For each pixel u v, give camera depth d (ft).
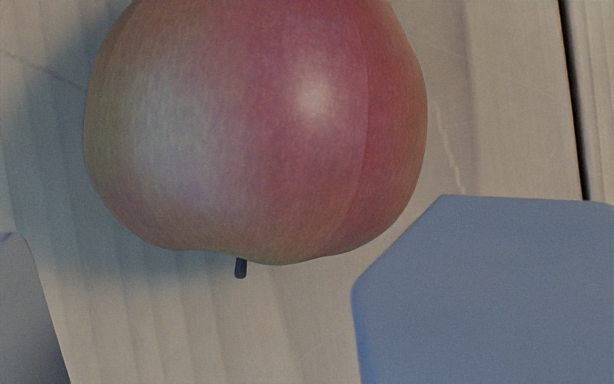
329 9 0.574
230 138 0.554
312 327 0.799
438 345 0.178
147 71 0.570
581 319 0.186
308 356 0.802
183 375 0.792
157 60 0.568
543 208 0.261
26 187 0.762
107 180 0.597
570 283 0.205
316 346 0.801
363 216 0.599
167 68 0.563
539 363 0.168
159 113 0.564
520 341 0.178
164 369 0.790
